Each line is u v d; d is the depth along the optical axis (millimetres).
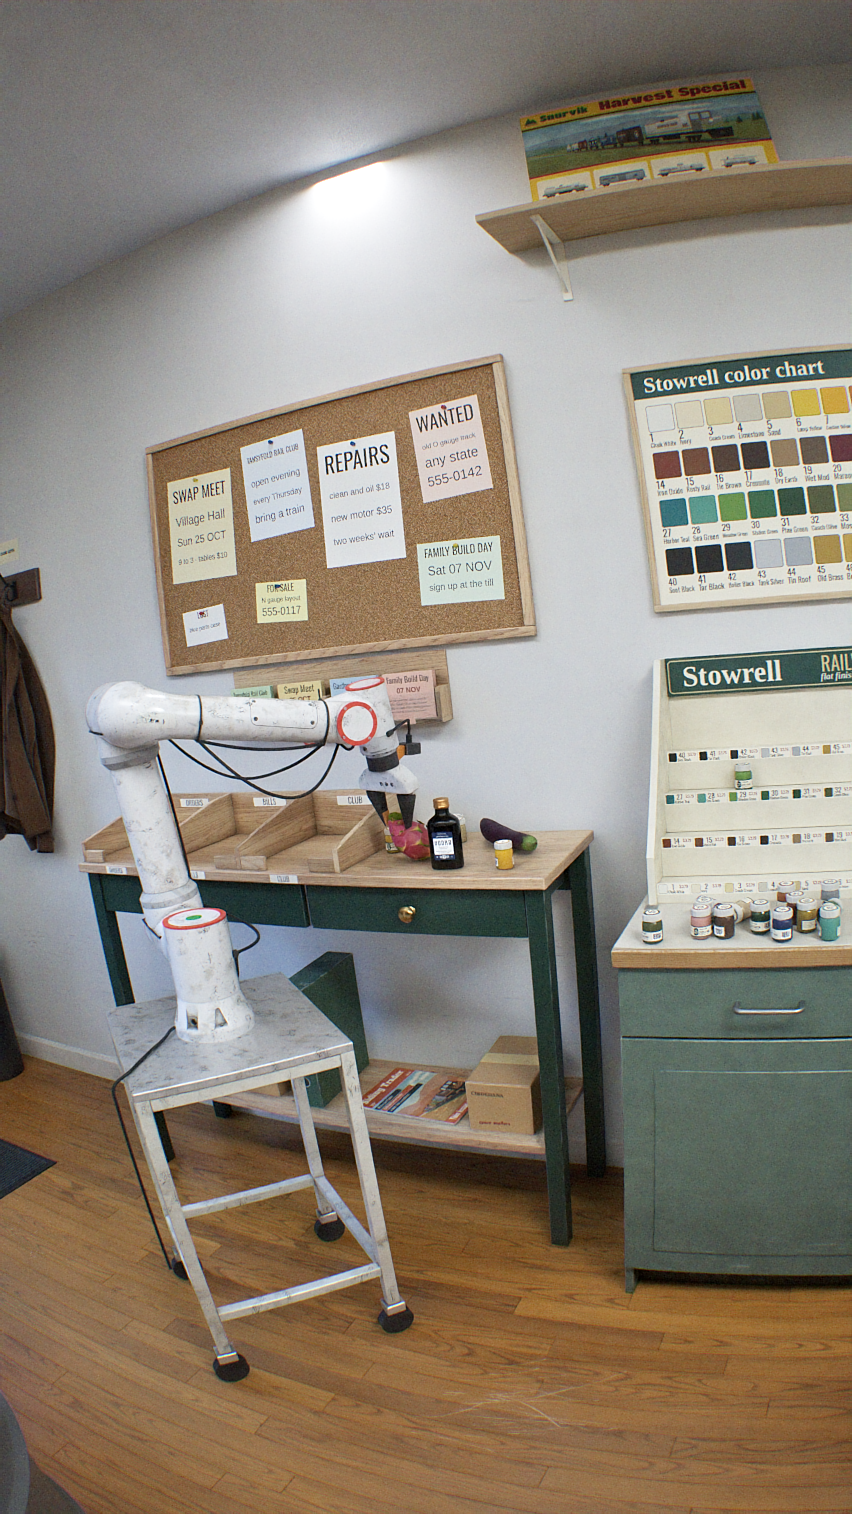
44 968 2848
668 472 1772
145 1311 1578
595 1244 1745
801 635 1723
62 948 2782
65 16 1097
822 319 1586
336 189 1979
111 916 2176
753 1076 1370
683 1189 1450
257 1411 1275
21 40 1128
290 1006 1617
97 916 2172
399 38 1404
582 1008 1973
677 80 1586
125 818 1573
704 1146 1423
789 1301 1407
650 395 1759
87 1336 1469
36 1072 2834
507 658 1995
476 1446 1163
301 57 1434
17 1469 598
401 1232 1882
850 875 1509
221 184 1973
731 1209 1415
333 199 1987
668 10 1295
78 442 2435
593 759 1948
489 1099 1833
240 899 1963
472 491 1954
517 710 2003
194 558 2291
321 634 2166
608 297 1766
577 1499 999
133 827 1568
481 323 1893
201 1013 1475
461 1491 1051
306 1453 1161
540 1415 1228
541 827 2021
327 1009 2080
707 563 1770
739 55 1448
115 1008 1649
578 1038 2059
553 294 1814
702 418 1723
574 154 1651
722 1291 1494
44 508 2527
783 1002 1337
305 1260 1787
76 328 2390
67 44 1192
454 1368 1389
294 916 1908
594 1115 2000
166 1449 1147
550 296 1818
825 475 1637
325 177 1985
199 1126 2458
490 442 1920
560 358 1835
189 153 1772
